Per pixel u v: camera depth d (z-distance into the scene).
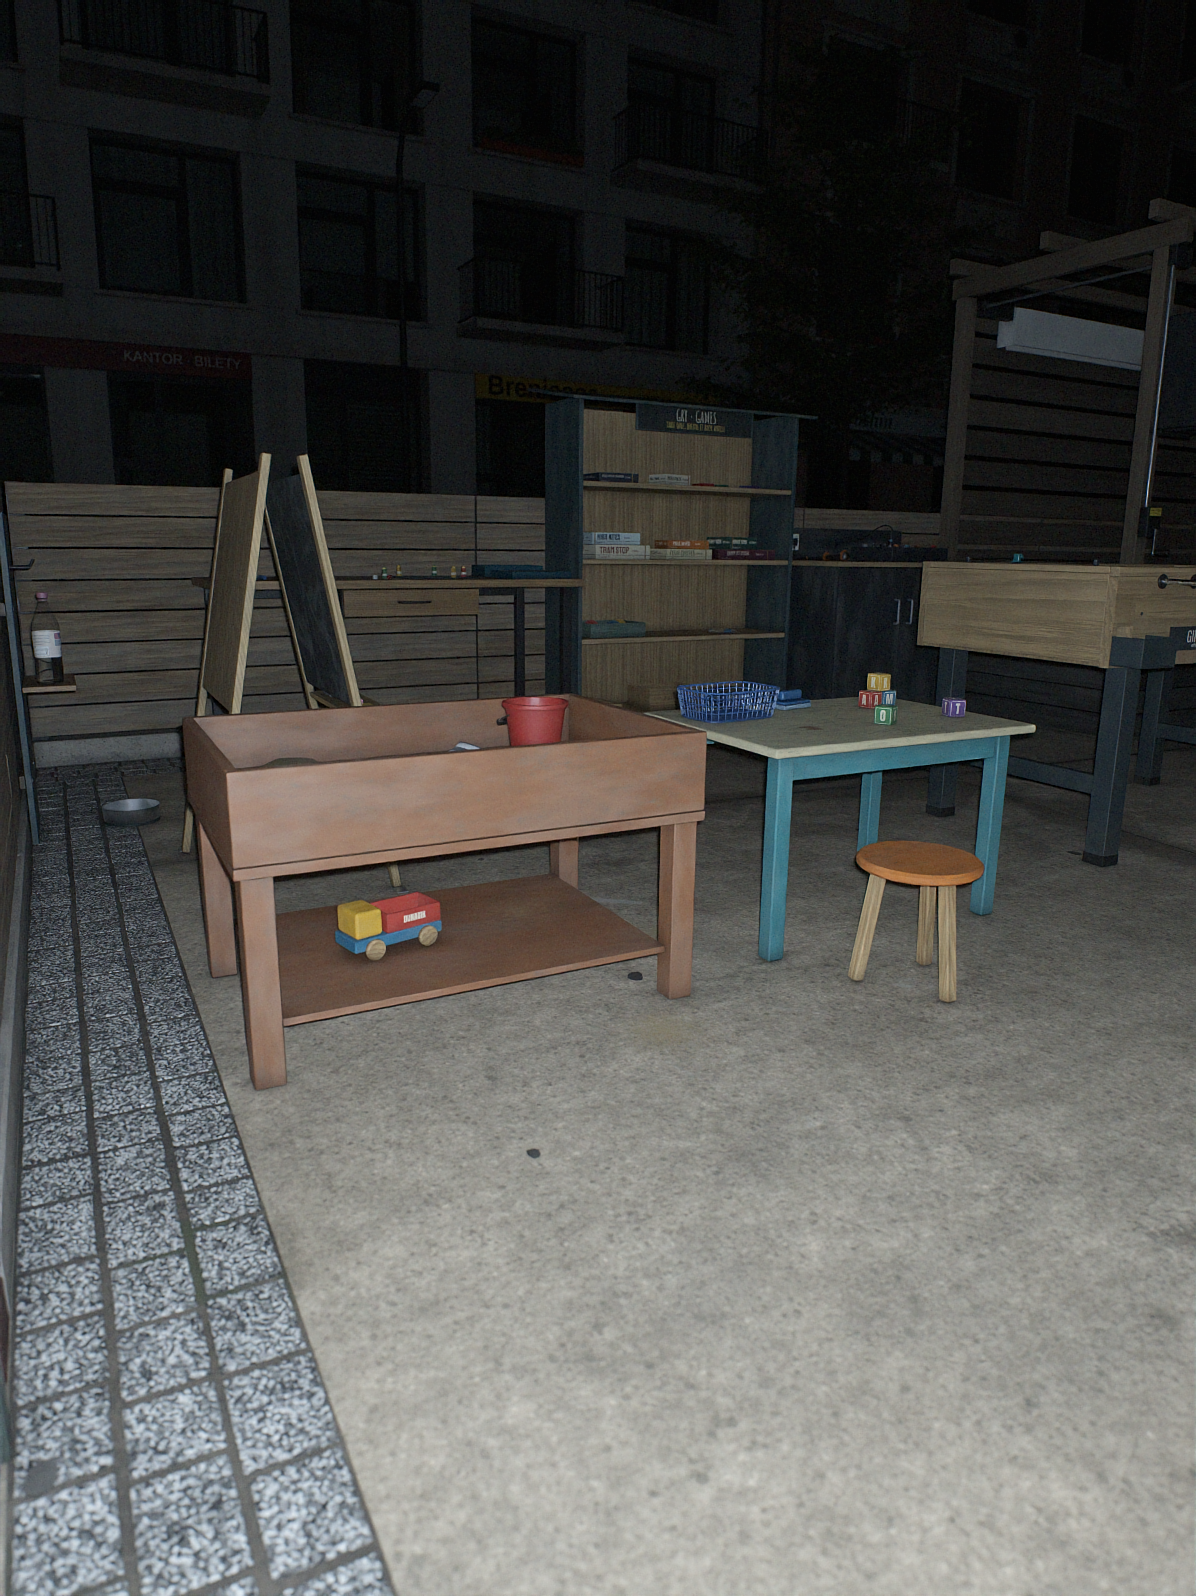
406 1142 1.600
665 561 4.814
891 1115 1.691
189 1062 1.829
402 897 2.137
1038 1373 1.152
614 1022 2.018
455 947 2.083
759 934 2.336
